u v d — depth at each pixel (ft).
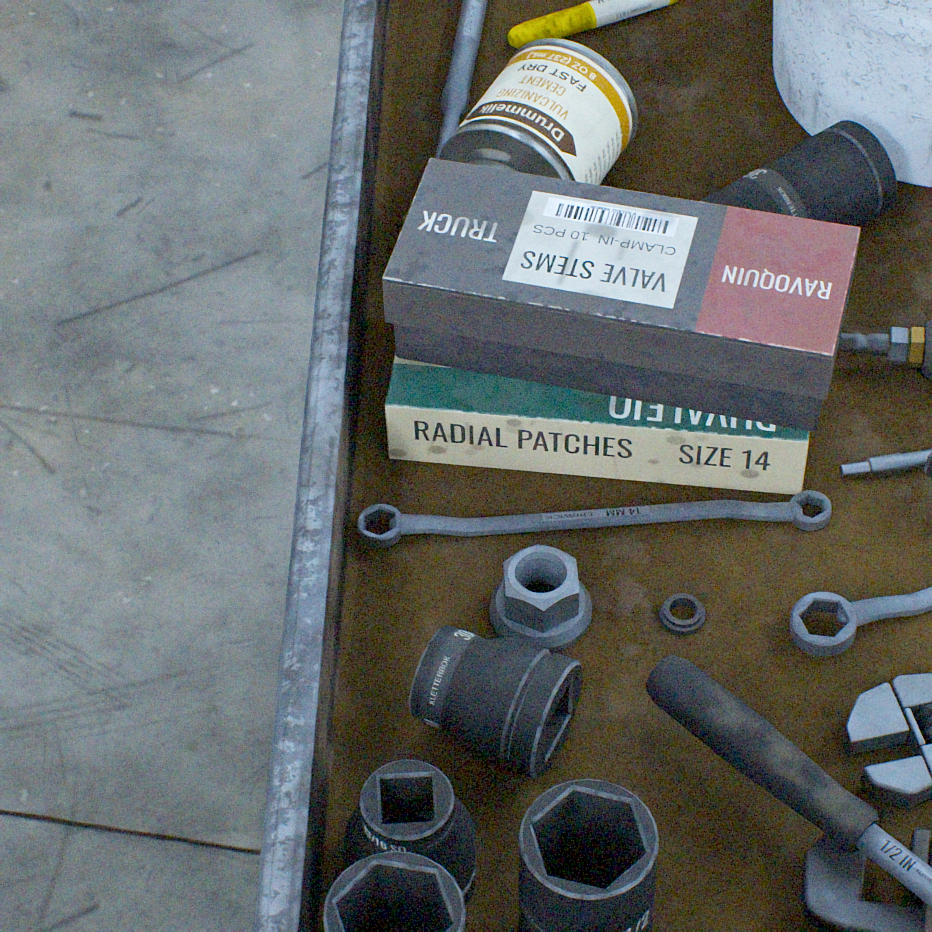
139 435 7.192
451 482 3.683
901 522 3.613
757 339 3.435
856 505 3.637
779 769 3.176
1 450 7.162
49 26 8.492
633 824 2.920
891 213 4.062
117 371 7.369
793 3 4.027
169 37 8.438
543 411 3.601
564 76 3.936
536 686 3.216
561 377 3.614
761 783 3.200
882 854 3.101
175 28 8.471
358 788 3.316
